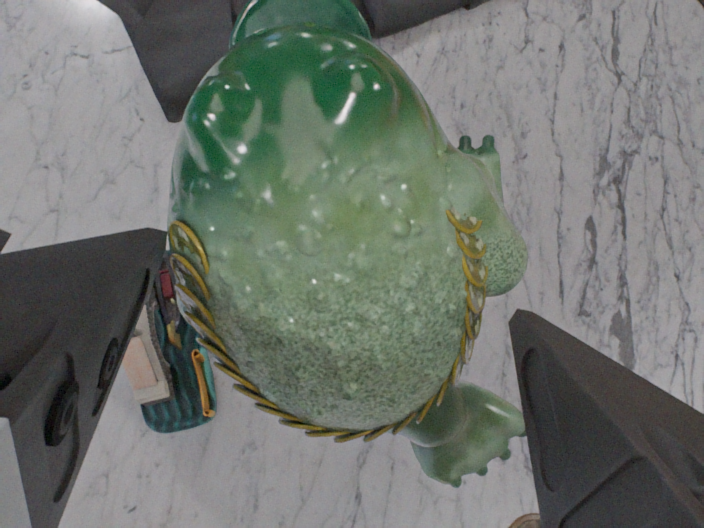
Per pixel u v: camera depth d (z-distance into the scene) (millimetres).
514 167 369
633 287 349
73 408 73
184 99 338
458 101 383
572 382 101
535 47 406
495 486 299
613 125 390
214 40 362
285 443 295
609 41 416
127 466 283
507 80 393
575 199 366
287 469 291
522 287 341
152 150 345
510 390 318
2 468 54
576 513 93
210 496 283
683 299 350
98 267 91
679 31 427
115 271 91
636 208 369
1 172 330
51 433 67
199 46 359
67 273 86
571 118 388
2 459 54
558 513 97
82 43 366
